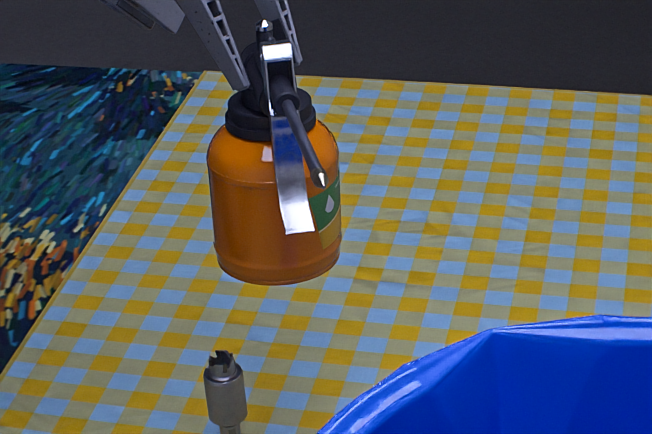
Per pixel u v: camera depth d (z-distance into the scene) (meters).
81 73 1.400
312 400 0.940
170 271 1.083
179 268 1.086
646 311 1.002
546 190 1.153
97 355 0.996
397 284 1.051
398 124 1.266
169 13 0.696
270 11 0.793
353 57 3.413
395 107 1.294
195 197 1.176
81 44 3.578
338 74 3.337
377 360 0.973
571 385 0.559
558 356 0.556
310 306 1.033
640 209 1.120
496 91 1.310
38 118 1.321
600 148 1.208
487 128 1.250
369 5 3.679
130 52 3.517
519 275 1.051
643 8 3.573
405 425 0.529
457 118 1.269
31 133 1.296
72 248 1.122
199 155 1.238
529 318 1.004
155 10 0.686
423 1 3.682
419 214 1.133
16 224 1.158
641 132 1.228
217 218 0.804
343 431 0.509
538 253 1.075
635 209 1.120
